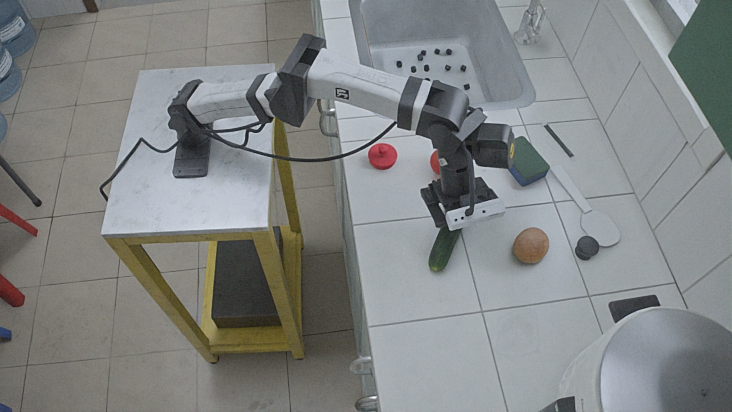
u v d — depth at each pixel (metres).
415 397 0.838
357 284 1.259
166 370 1.734
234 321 1.613
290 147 2.237
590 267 0.964
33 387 1.687
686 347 0.668
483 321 0.908
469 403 0.834
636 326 0.702
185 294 1.879
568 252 0.980
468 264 0.965
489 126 0.809
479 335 0.894
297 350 1.669
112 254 1.957
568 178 1.063
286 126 2.298
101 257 1.950
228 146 1.109
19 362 1.729
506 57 1.273
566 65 1.248
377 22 1.443
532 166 1.047
